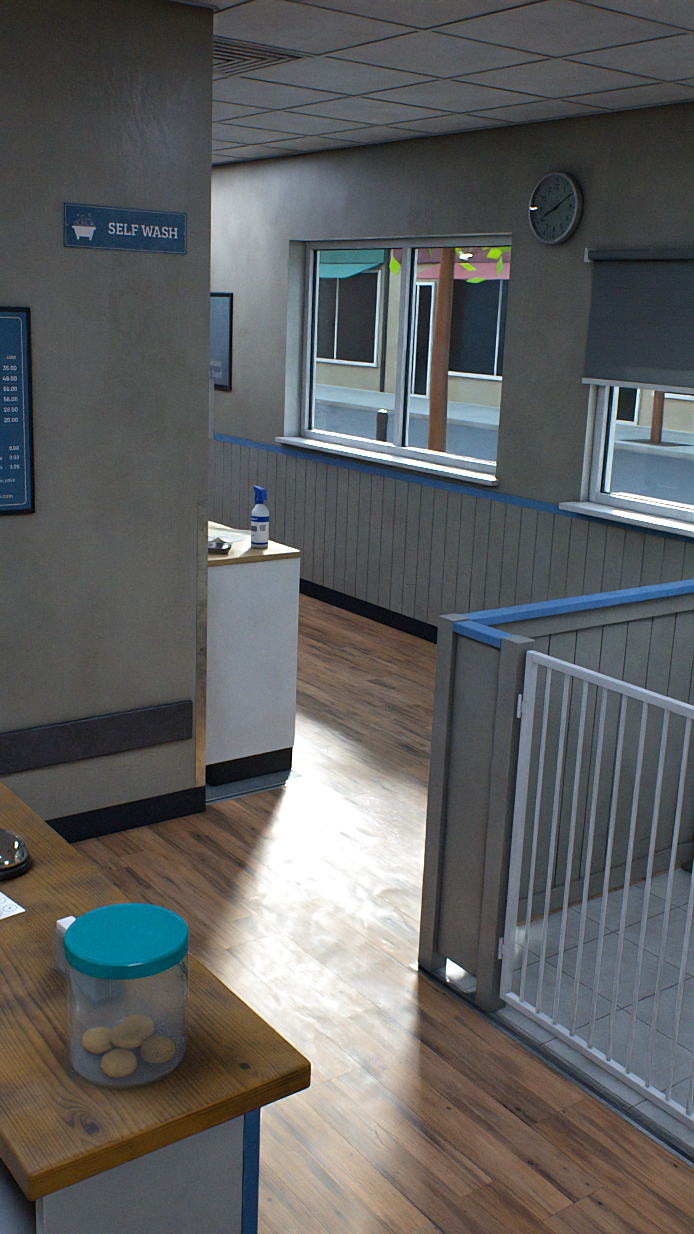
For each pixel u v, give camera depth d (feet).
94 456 12.743
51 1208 3.484
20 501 12.325
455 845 10.825
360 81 16.181
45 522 12.585
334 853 13.601
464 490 21.174
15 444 12.161
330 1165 8.665
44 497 12.518
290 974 11.111
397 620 23.169
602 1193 8.499
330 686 19.556
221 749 15.233
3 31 11.263
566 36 13.080
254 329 26.100
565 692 9.525
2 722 12.802
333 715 18.178
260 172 25.223
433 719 10.774
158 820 14.217
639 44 13.236
